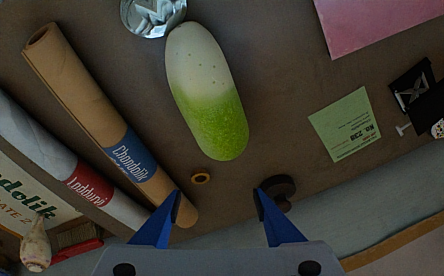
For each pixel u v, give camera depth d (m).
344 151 0.610
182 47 0.337
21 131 0.379
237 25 0.385
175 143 0.516
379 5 0.369
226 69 0.370
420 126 0.501
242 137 0.429
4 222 0.733
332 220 0.692
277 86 0.469
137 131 0.481
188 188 0.611
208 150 0.432
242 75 0.443
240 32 0.393
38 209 0.712
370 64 0.467
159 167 0.513
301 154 0.599
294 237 0.121
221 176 0.602
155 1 0.328
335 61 0.452
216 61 0.354
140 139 0.479
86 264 0.853
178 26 0.345
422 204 0.625
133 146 0.448
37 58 0.305
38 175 0.508
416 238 0.575
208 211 0.685
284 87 0.473
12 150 0.453
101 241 0.769
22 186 0.637
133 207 0.570
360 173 0.698
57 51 0.315
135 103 0.443
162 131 0.492
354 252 0.632
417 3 0.370
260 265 0.085
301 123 0.537
